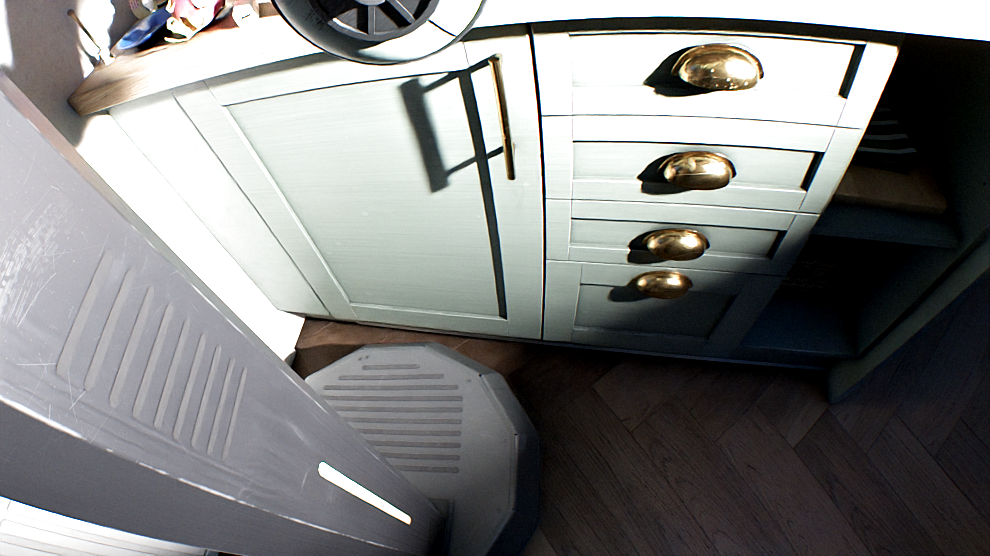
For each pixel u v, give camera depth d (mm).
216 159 785
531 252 679
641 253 572
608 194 518
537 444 744
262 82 596
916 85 293
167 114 724
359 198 748
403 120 575
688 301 611
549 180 546
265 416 218
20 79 629
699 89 345
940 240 263
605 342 799
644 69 369
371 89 551
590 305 737
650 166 460
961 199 236
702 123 372
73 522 643
